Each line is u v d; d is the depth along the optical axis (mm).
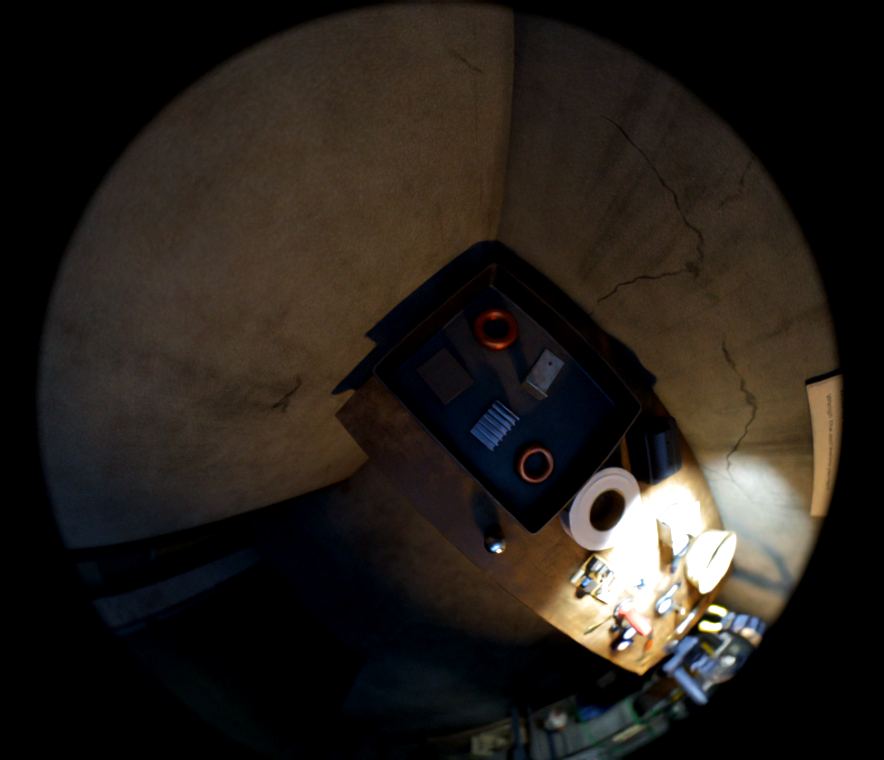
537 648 1021
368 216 233
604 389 411
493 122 184
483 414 435
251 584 1018
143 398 139
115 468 114
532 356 440
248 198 118
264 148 88
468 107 148
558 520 398
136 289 79
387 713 958
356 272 299
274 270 201
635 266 262
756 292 92
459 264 472
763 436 153
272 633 819
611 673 696
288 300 248
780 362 89
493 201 355
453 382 421
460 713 921
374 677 1070
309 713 410
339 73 55
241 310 202
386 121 130
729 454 256
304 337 319
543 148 206
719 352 204
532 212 341
